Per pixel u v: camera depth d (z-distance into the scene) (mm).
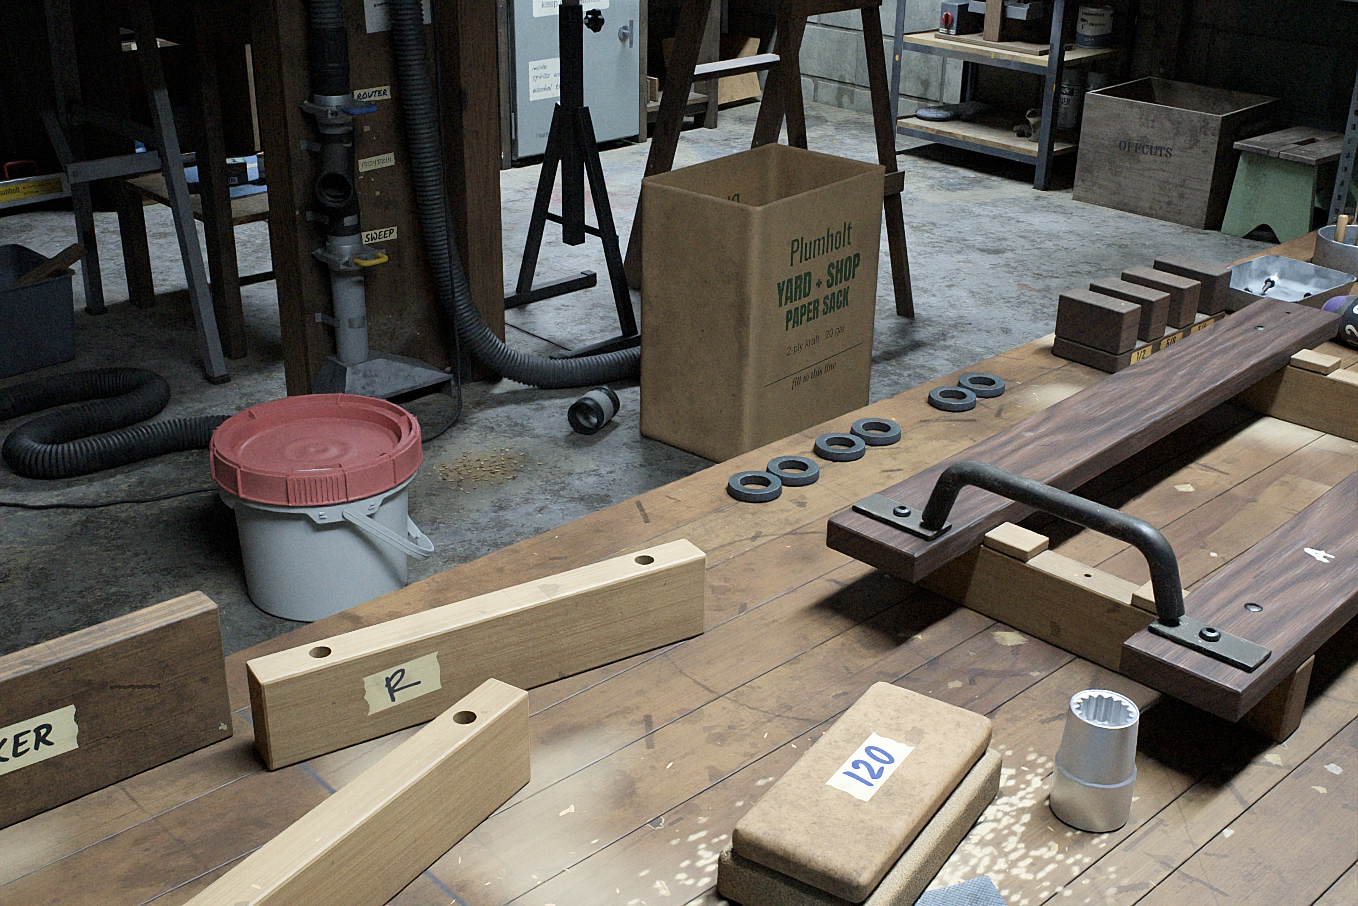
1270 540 689
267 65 2900
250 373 3338
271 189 3021
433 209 3073
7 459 2844
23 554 2583
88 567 2545
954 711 592
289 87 2884
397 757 547
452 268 3048
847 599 737
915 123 5146
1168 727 644
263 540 2344
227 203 3279
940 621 720
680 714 647
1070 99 5043
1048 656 693
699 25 3505
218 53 4707
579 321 3673
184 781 600
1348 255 1193
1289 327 948
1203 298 1077
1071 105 5051
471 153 3109
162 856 560
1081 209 4647
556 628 657
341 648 612
